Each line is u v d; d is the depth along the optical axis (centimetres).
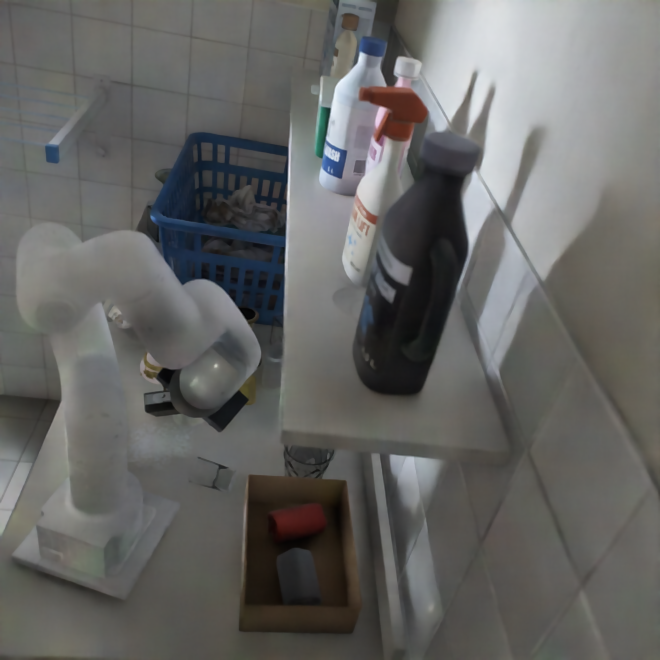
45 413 240.0
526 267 71.1
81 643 88.6
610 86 59.3
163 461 116.7
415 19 147.6
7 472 216.1
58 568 95.0
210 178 197.1
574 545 54.8
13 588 92.9
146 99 182.3
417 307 63.6
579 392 56.9
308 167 119.5
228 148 180.8
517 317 71.7
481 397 73.8
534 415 64.8
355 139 105.9
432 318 59.6
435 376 75.3
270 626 93.7
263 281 158.8
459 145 58.6
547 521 59.8
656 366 48.0
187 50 175.3
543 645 57.8
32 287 70.5
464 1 110.0
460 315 87.4
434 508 91.5
